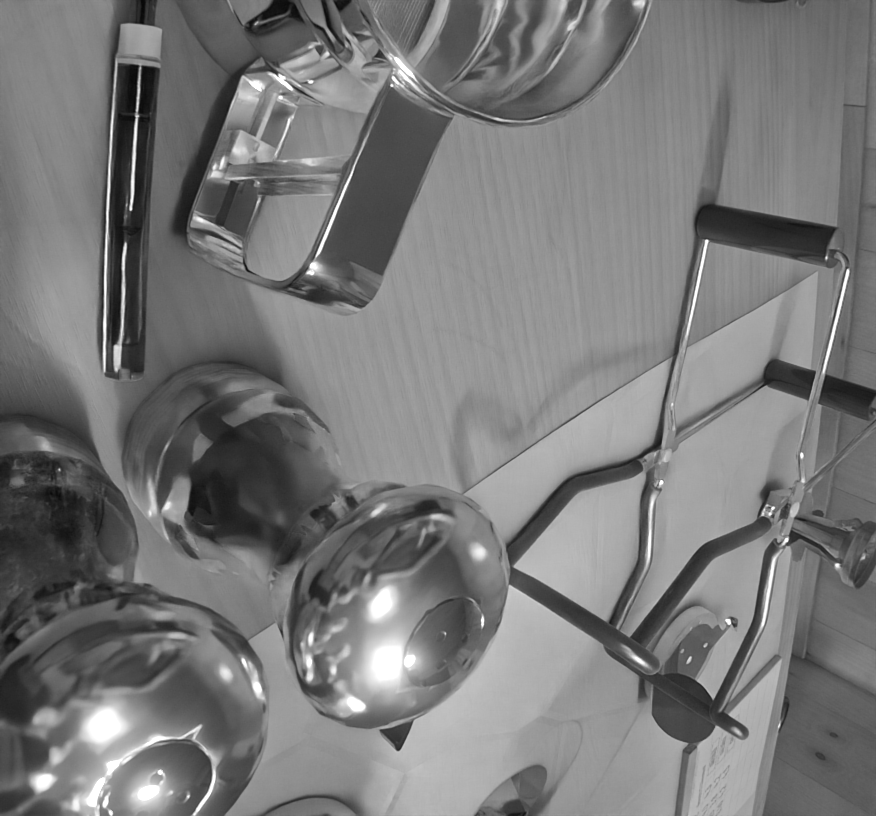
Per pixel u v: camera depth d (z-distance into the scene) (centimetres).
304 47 17.5
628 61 33.2
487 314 32.2
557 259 34.0
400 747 34.9
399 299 28.9
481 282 31.4
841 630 259.7
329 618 15.5
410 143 16.8
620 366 39.6
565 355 36.4
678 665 53.0
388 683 16.3
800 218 48.2
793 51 42.1
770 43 40.2
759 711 71.0
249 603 28.4
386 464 31.0
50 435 20.0
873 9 168.1
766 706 72.0
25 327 20.3
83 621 12.5
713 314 44.2
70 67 18.9
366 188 16.4
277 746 31.4
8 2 17.3
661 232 38.5
